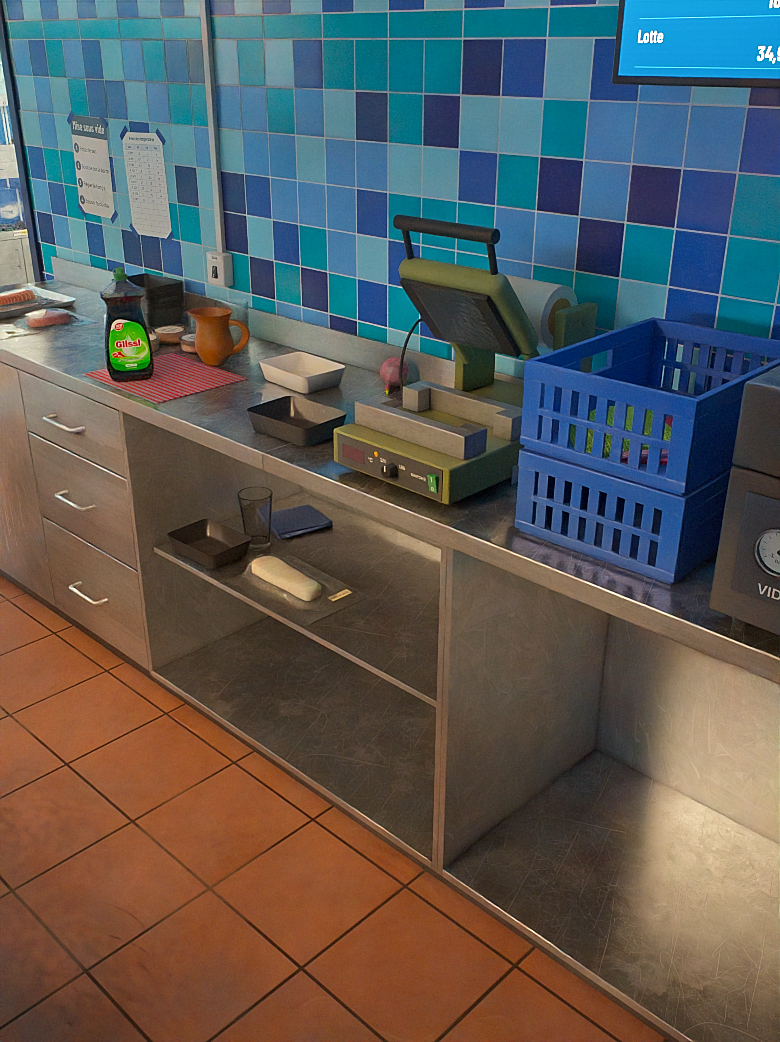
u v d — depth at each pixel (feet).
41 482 9.373
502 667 6.570
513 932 6.823
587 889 6.651
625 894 6.613
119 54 9.644
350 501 6.264
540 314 6.367
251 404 7.673
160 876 7.273
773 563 4.432
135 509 8.306
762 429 4.285
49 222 11.533
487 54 6.799
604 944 6.245
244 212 9.072
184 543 8.569
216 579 8.031
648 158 6.223
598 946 6.231
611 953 6.184
